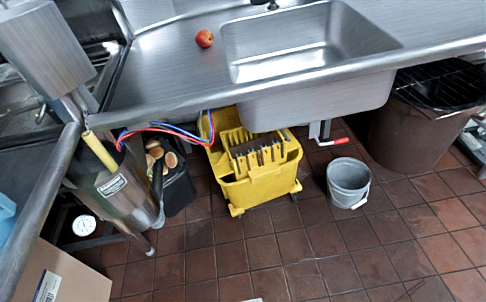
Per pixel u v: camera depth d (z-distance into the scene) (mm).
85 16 1101
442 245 1177
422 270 1122
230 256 1293
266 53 1289
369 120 1781
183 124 1665
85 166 865
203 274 1254
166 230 1448
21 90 1294
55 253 980
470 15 862
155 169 1220
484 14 853
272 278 1193
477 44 664
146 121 697
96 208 778
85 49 1133
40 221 497
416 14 926
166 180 1309
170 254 1351
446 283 1076
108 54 1168
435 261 1137
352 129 1749
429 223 1252
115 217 819
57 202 1257
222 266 1266
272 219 1393
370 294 1092
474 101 1149
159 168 1227
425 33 829
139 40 1168
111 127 695
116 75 1000
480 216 1237
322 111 879
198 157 1797
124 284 1280
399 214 1306
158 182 1160
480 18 839
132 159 805
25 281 836
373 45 959
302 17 1190
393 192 1391
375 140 1461
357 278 1140
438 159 1381
